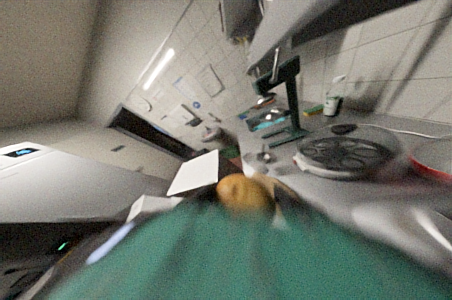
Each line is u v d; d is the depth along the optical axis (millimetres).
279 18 75
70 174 907
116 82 1170
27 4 572
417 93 267
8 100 914
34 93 990
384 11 104
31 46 716
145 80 1142
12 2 542
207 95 1263
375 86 336
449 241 86
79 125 1603
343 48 359
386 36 263
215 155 896
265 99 347
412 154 208
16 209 669
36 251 951
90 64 1033
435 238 91
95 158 1418
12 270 835
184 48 911
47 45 758
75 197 871
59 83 1047
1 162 703
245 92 1218
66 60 910
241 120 1157
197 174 800
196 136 1936
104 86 1212
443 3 187
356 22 110
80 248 876
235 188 98
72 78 1082
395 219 116
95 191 976
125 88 1224
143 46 909
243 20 694
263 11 394
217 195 100
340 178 258
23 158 772
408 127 286
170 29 820
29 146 815
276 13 75
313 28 114
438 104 248
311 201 272
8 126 1125
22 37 660
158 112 1500
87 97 1337
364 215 167
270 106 1011
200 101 1333
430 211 100
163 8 736
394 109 324
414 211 106
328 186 278
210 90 1207
